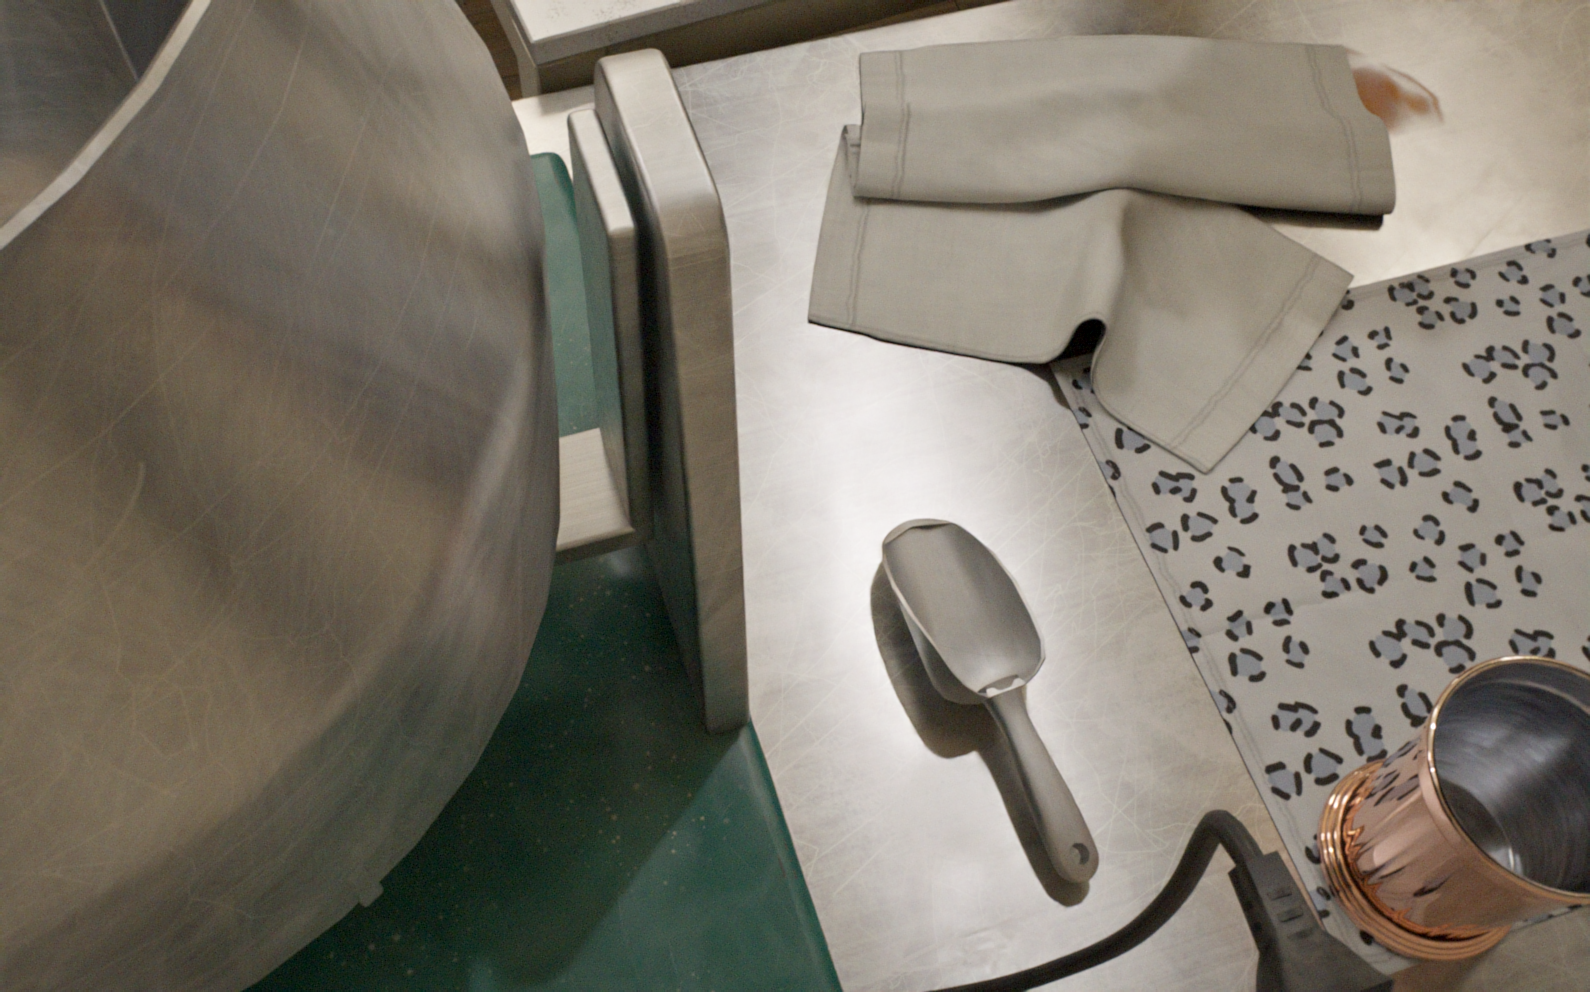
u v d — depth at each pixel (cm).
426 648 27.9
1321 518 63.7
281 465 23.2
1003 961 54.2
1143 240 69.9
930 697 59.0
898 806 56.8
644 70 33.9
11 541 20.3
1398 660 60.6
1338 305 69.2
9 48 42.5
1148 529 63.0
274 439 23.0
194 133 21.0
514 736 48.6
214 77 21.3
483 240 27.8
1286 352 67.5
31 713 21.6
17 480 20.0
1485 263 70.8
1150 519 63.3
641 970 45.2
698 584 42.1
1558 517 64.2
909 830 56.4
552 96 73.5
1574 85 77.0
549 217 59.0
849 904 54.9
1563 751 51.9
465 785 47.7
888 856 55.9
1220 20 78.1
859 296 68.1
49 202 18.8
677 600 46.9
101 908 24.3
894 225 70.2
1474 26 78.8
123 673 22.2
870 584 61.3
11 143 44.9
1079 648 60.3
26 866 22.8
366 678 26.0
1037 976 50.4
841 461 64.1
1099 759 58.1
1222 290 69.1
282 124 22.6
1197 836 37.3
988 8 77.8
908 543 60.8
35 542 20.5
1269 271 69.8
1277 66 76.3
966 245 69.8
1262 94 75.4
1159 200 70.9
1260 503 63.9
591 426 54.4
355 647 25.4
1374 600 61.9
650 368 39.0
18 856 22.6
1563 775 52.4
